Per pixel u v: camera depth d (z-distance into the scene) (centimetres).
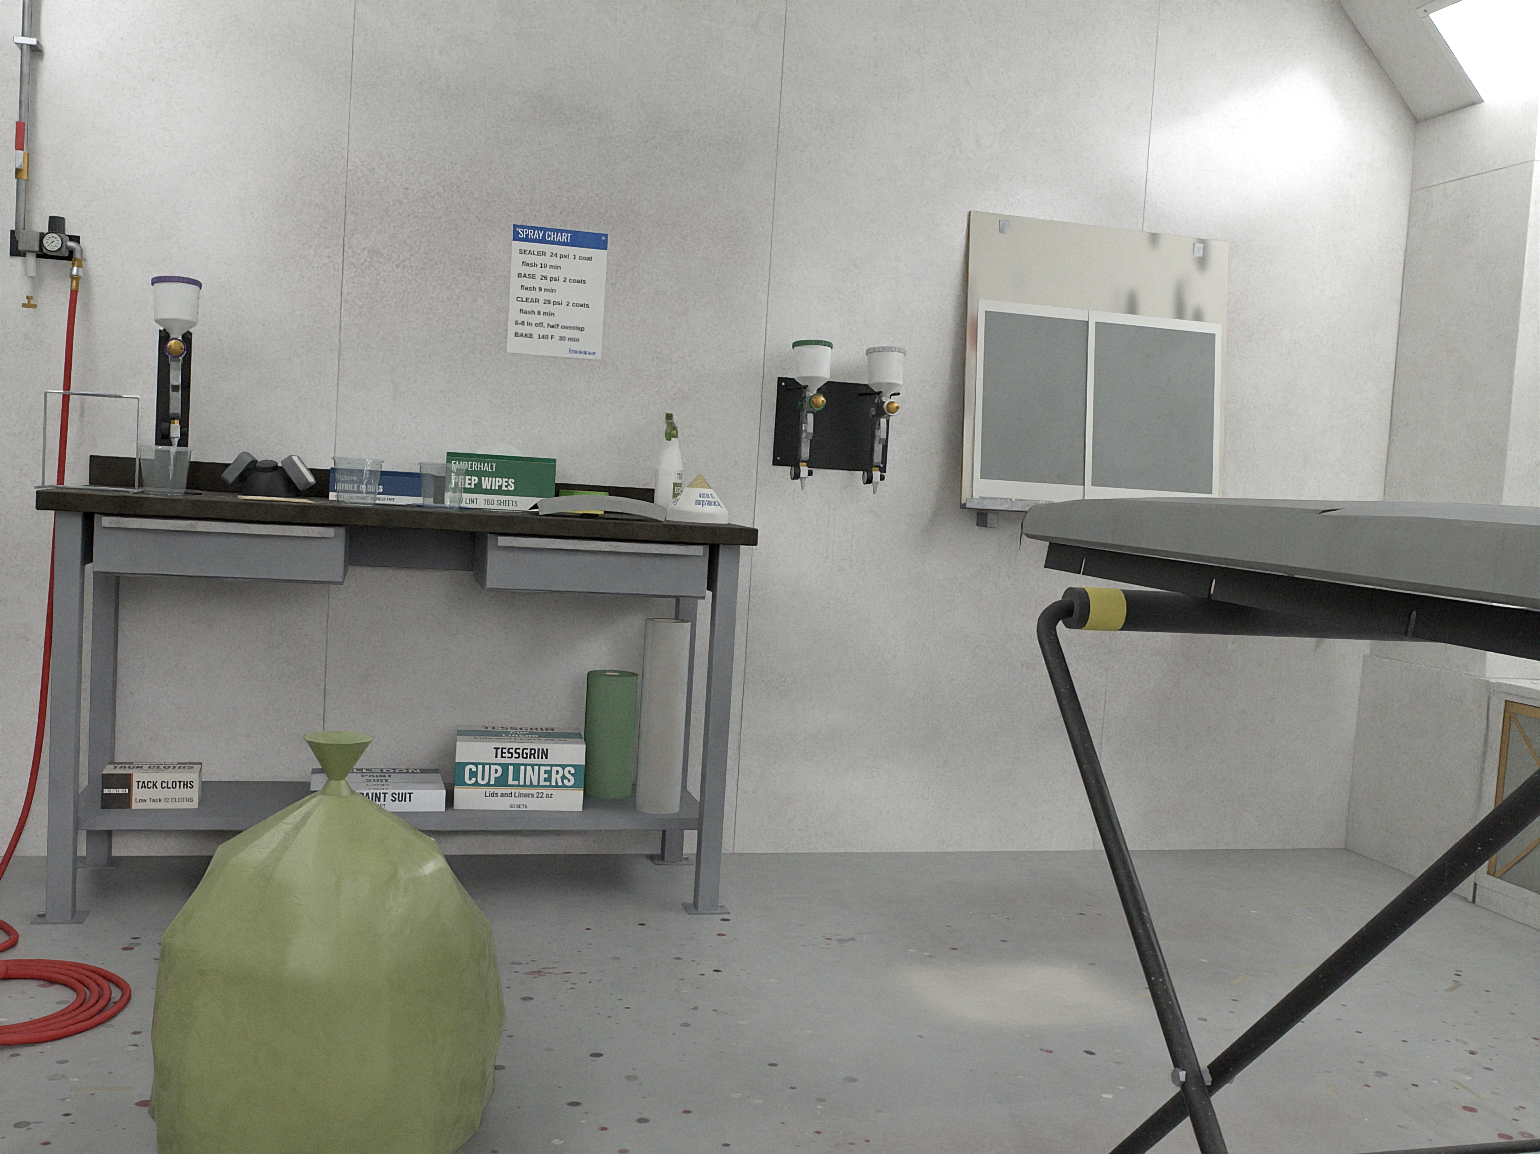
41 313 335.6
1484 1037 284.6
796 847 395.1
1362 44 419.2
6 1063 230.3
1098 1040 271.1
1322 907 372.6
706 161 372.7
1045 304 397.0
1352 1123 240.5
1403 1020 291.7
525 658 371.6
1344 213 422.3
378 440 357.7
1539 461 389.0
